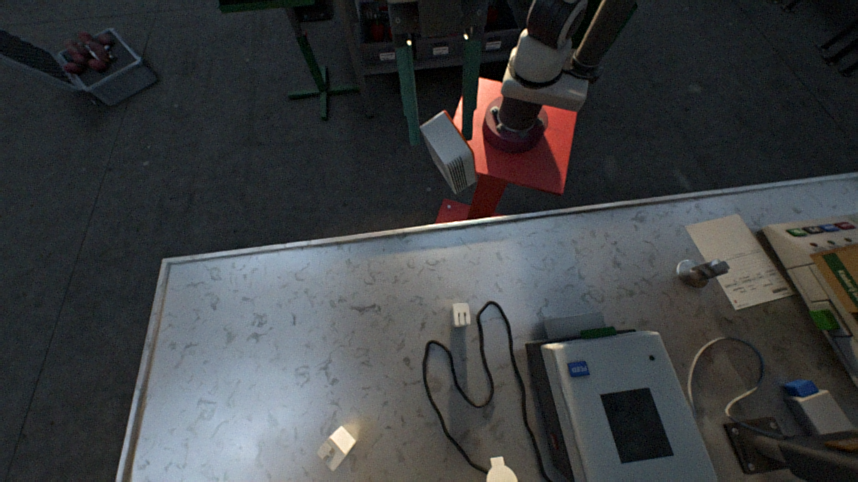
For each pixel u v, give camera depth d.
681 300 0.614
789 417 0.534
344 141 1.893
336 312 0.614
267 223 1.684
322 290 0.631
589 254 0.653
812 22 2.255
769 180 1.747
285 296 0.627
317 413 0.546
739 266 0.638
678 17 2.296
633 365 0.442
